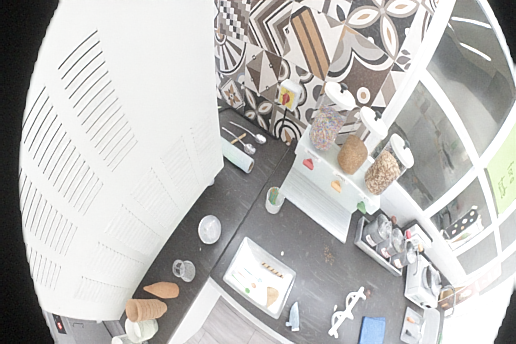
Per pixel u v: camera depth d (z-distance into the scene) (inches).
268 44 23.57
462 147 56.35
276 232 25.78
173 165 15.05
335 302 21.51
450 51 59.23
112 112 6.13
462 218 15.44
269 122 35.02
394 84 15.81
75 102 2.84
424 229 23.21
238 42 26.13
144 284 16.21
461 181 13.52
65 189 3.14
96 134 5.32
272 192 24.66
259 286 21.10
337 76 20.75
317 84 23.52
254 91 31.94
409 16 9.10
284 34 21.04
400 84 15.23
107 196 7.60
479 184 34.10
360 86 19.43
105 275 7.96
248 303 19.60
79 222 4.70
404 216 27.36
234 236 24.01
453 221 54.85
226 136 33.43
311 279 22.97
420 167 102.68
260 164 31.69
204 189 23.90
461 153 58.33
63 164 2.76
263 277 21.87
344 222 28.67
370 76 17.59
